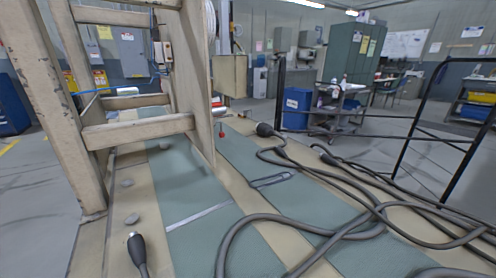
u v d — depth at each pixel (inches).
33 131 124.20
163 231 13.65
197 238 13.03
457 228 14.10
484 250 12.49
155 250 12.30
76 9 22.41
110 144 16.52
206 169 21.13
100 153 19.20
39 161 88.67
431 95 229.34
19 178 76.18
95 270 13.11
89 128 15.82
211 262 11.51
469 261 11.79
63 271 43.28
